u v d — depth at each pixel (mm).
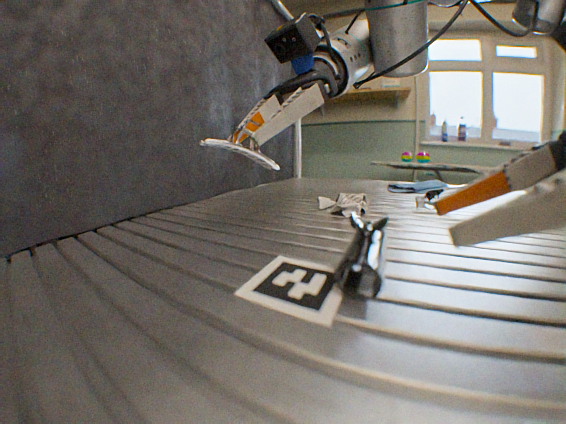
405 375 82
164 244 274
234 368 95
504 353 79
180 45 432
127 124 373
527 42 1005
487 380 67
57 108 254
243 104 682
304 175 2145
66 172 282
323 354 101
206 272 191
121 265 204
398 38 256
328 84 245
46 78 230
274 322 128
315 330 119
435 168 1275
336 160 1956
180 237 284
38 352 84
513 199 78
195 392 80
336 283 150
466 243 94
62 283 158
